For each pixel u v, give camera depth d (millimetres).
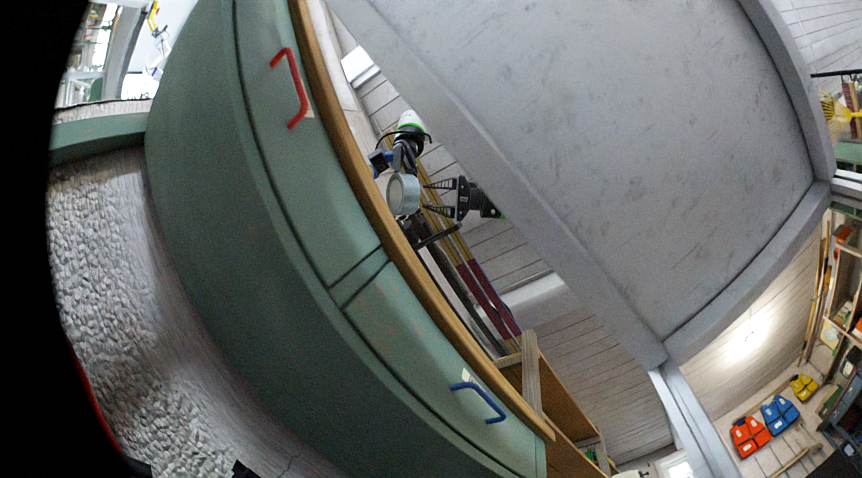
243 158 169
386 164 768
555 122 270
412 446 258
